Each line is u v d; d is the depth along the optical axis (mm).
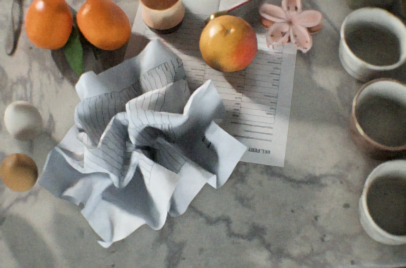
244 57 641
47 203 626
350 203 610
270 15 680
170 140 629
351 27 675
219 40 635
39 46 673
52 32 652
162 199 561
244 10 700
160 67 636
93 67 694
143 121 586
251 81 675
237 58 639
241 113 659
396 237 544
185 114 589
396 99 639
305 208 610
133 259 597
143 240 605
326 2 718
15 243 609
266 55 688
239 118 656
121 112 591
